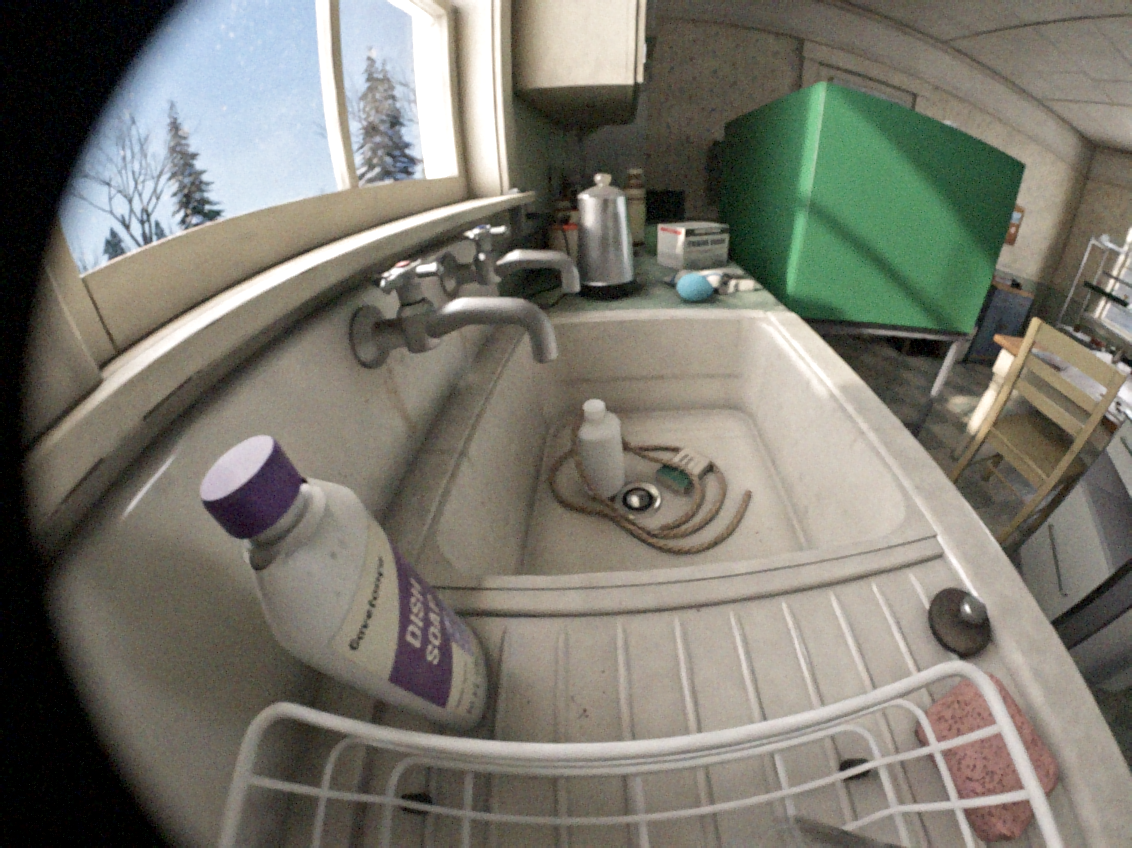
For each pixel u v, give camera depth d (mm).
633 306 720
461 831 118
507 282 714
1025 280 2746
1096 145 1711
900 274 1130
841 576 268
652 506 585
